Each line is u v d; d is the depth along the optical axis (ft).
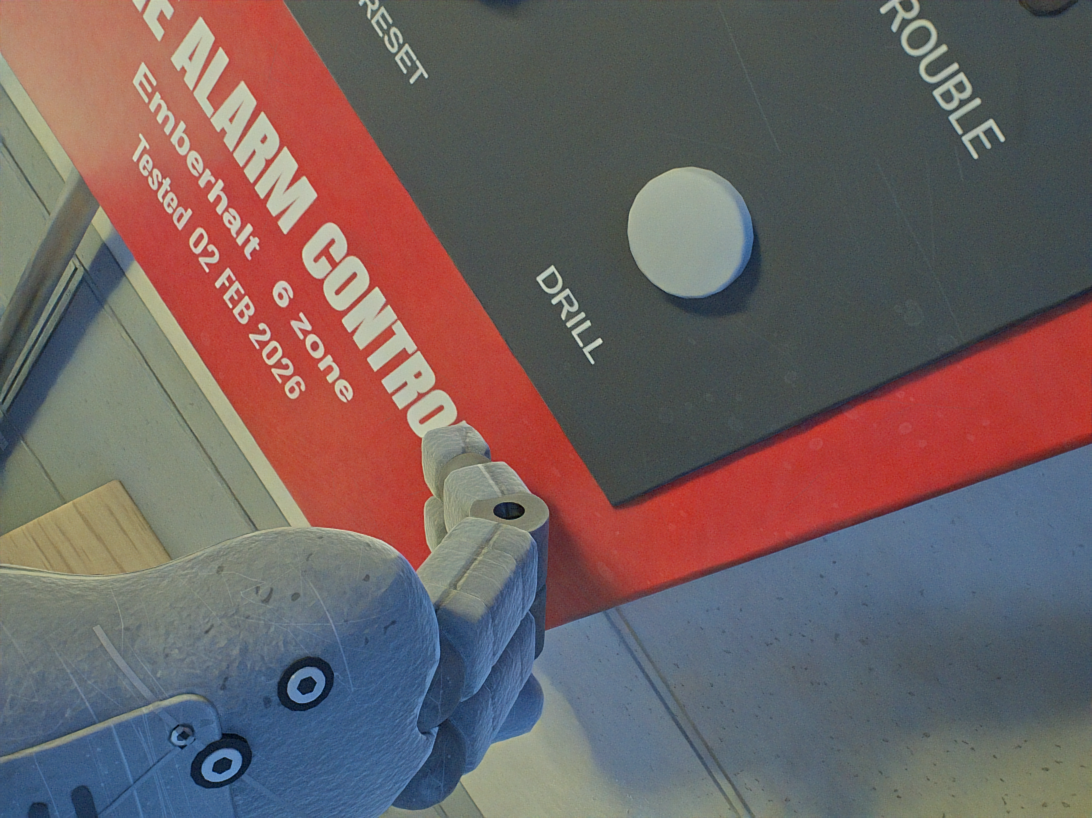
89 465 1.923
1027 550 0.840
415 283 0.765
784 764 1.120
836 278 0.549
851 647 0.995
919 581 0.916
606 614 1.197
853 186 0.522
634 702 1.234
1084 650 0.845
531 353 0.713
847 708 1.031
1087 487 0.787
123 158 0.937
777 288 0.574
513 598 0.555
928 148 0.492
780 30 0.512
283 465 0.990
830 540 0.957
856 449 0.593
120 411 1.747
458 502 0.629
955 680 0.936
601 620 1.207
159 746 0.389
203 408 1.567
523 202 0.660
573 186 0.631
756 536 0.666
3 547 1.677
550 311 0.686
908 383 0.556
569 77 0.599
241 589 0.412
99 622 0.387
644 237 0.599
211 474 1.640
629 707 1.243
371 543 0.456
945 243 0.506
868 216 0.524
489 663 0.536
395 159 0.715
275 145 0.795
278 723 0.419
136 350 1.621
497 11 0.611
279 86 0.766
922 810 1.026
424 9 0.644
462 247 0.711
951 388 0.542
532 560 0.580
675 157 0.579
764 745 1.127
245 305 0.915
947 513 0.870
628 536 0.739
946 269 0.511
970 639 0.908
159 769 0.392
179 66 0.827
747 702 1.115
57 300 1.718
